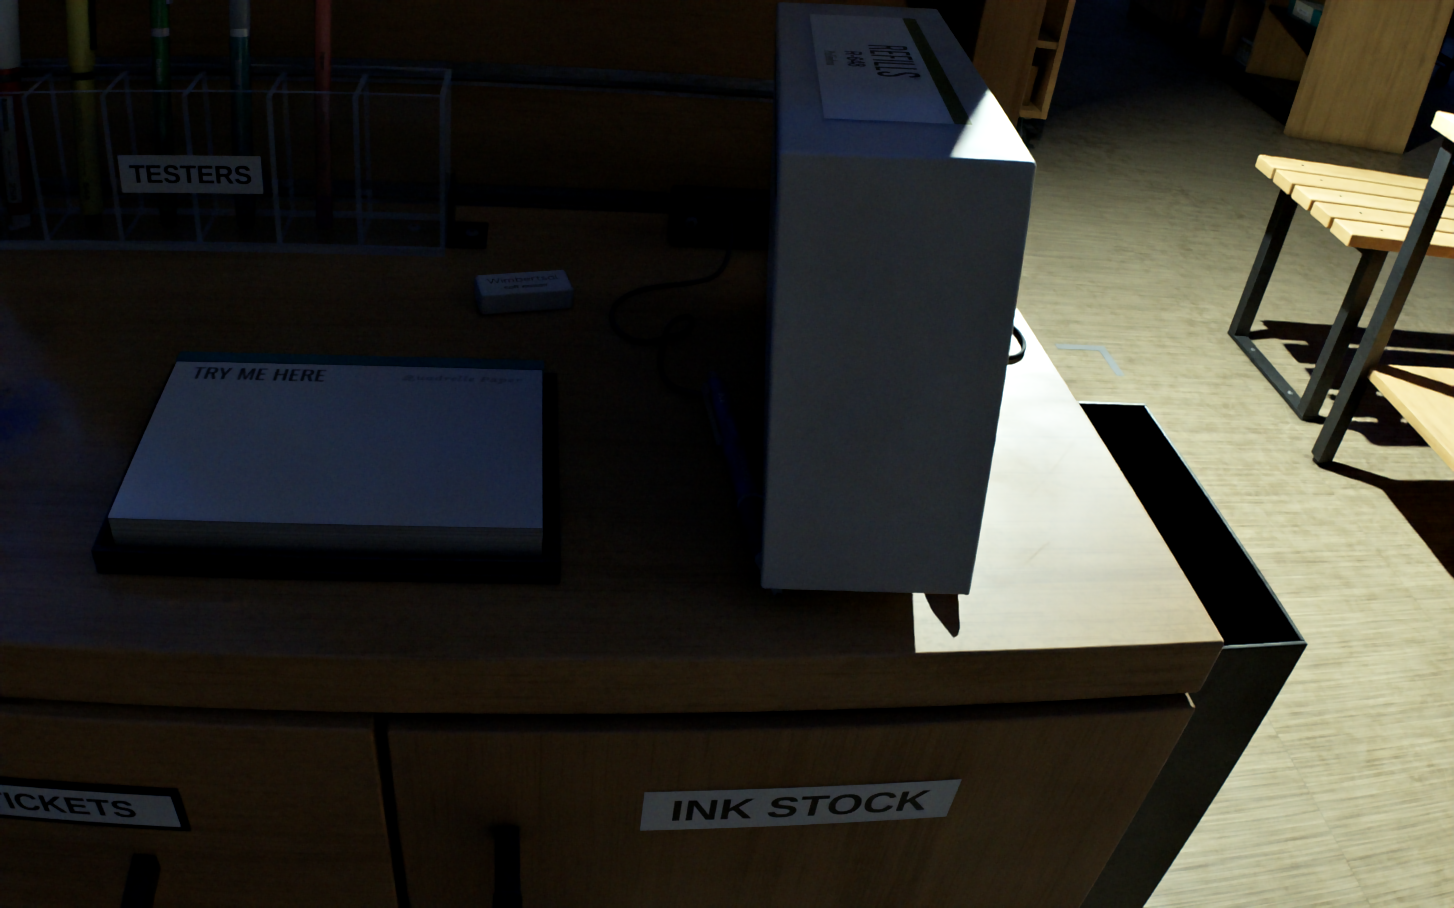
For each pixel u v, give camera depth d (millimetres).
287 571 380
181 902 423
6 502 392
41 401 444
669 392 501
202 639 355
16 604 353
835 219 318
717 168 689
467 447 420
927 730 406
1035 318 2581
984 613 409
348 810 397
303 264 558
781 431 354
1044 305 2639
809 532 373
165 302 516
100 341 484
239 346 493
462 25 619
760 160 689
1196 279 2875
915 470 359
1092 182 3339
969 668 396
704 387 492
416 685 368
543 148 668
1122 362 2465
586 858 428
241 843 403
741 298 577
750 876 448
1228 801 1496
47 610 353
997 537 445
